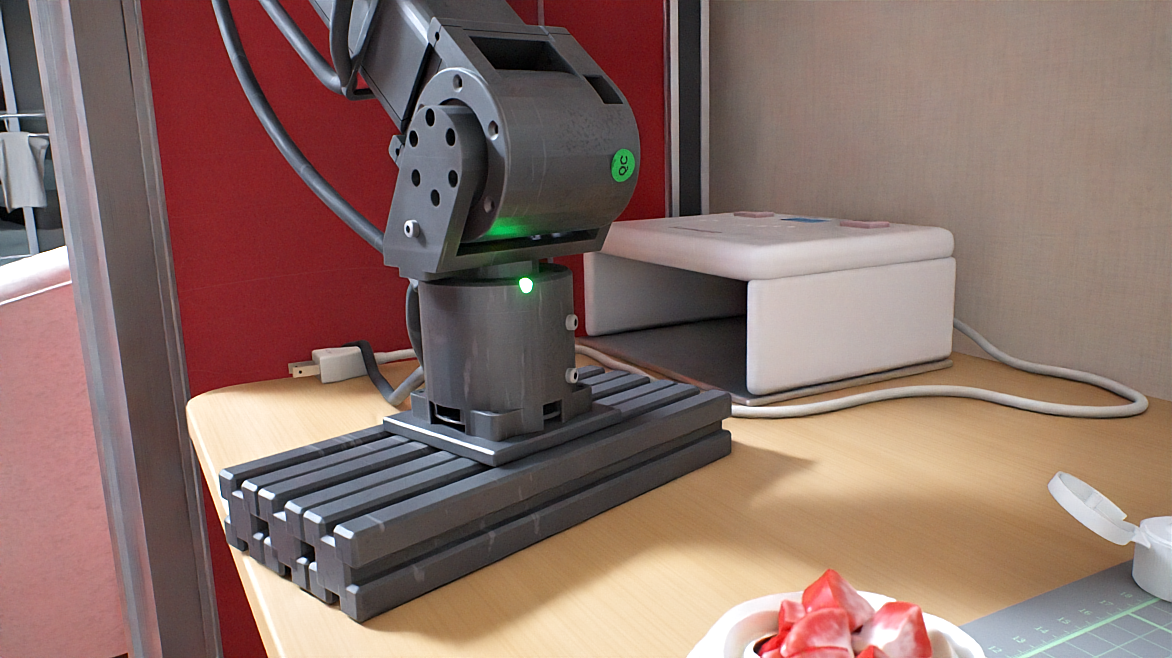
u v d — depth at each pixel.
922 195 0.637
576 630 0.275
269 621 0.286
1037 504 0.356
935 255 0.541
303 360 0.721
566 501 0.343
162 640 0.614
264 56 0.664
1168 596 0.274
